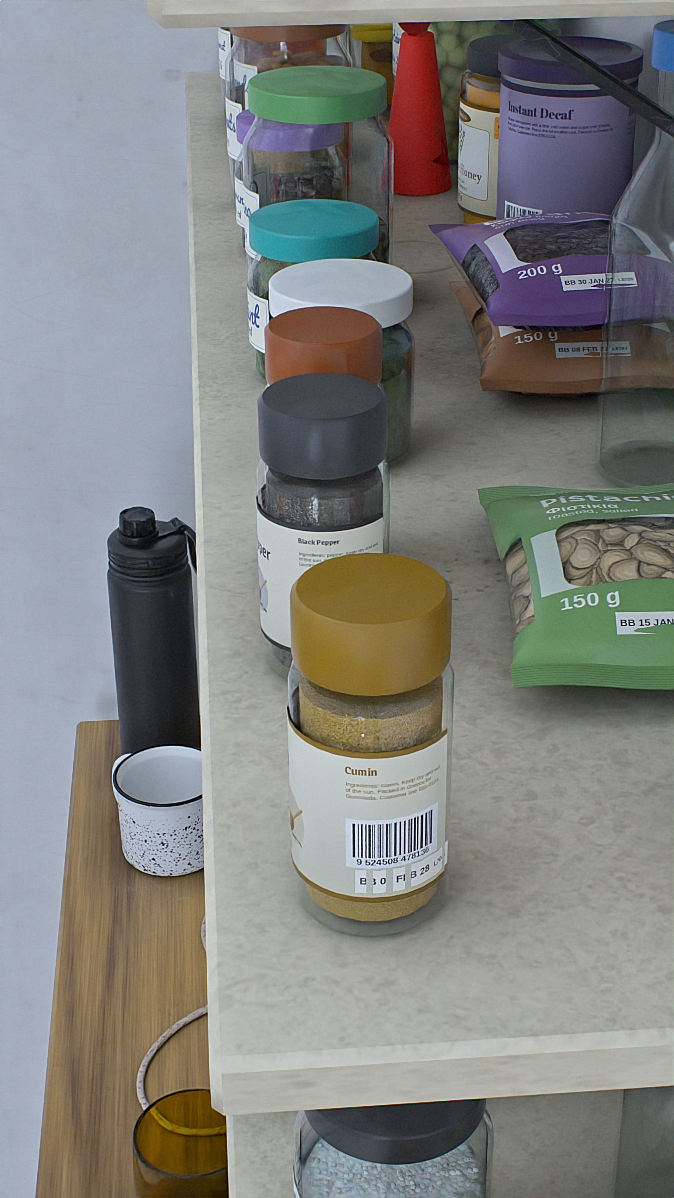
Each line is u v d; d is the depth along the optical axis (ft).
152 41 4.831
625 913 1.625
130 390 5.309
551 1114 2.612
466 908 1.633
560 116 2.960
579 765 1.835
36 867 6.116
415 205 3.586
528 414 2.642
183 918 4.765
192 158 3.914
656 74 3.130
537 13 1.082
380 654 1.453
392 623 1.447
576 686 1.970
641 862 1.691
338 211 2.693
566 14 1.085
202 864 4.927
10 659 5.715
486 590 2.166
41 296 5.148
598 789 1.797
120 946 4.666
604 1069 1.497
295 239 2.589
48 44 4.813
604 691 1.960
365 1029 1.494
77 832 5.107
